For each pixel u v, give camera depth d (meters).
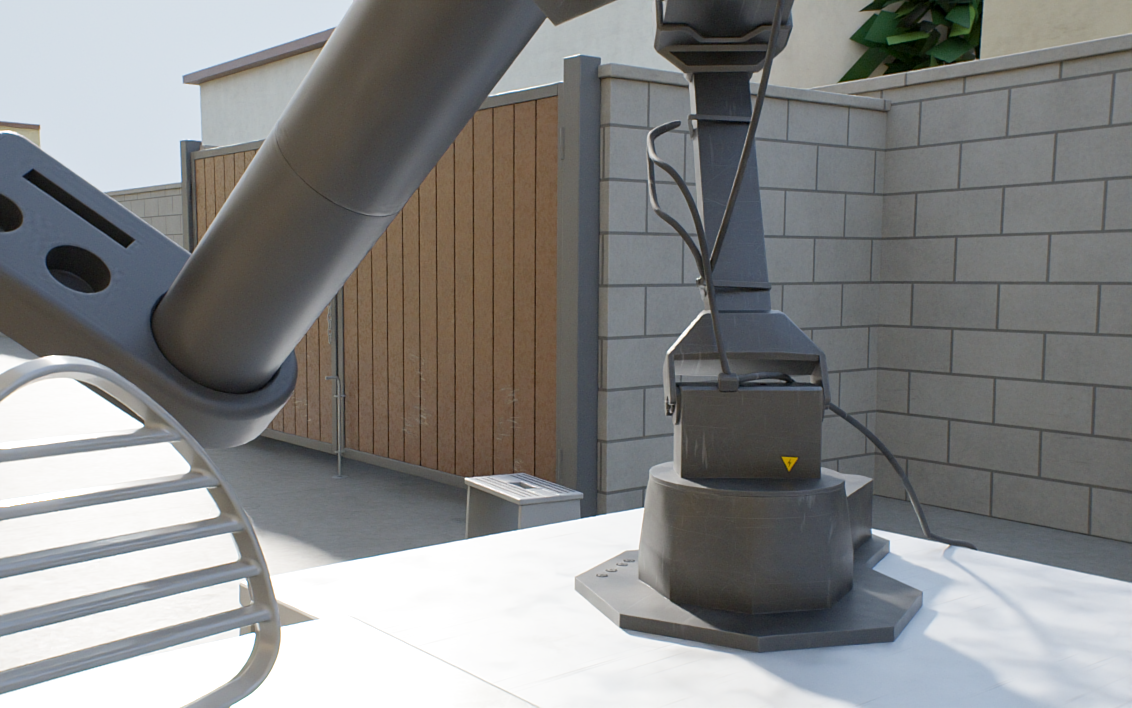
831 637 0.664
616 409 4.503
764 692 0.592
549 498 3.445
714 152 0.822
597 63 4.388
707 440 0.735
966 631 0.697
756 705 0.575
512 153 4.740
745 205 0.803
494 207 4.856
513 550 0.881
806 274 5.138
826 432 5.299
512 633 0.682
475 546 0.893
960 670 0.631
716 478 0.735
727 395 0.732
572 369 4.455
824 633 0.662
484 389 4.979
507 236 4.795
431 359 5.298
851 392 5.390
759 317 0.760
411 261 5.391
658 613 0.693
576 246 4.401
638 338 4.549
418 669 0.520
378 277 5.635
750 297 0.773
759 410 0.733
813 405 0.733
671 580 0.717
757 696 0.587
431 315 5.280
